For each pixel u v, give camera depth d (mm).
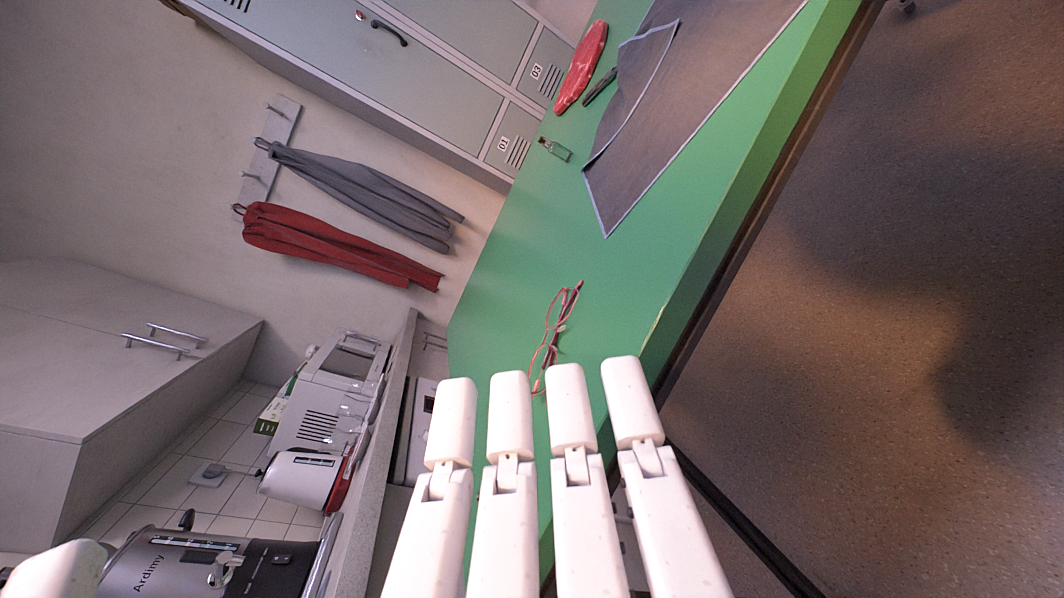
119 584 575
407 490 683
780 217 1083
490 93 1127
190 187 1320
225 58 1252
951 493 582
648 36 434
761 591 761
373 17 989
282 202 1419
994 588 510
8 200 1184
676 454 848
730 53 286
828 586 671
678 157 298
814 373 836
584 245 399
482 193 1635
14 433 683
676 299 243
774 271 1032
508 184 1262
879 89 958
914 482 625
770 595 744
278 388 1590
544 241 535
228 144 1320
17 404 717
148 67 1200
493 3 1064
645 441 96
